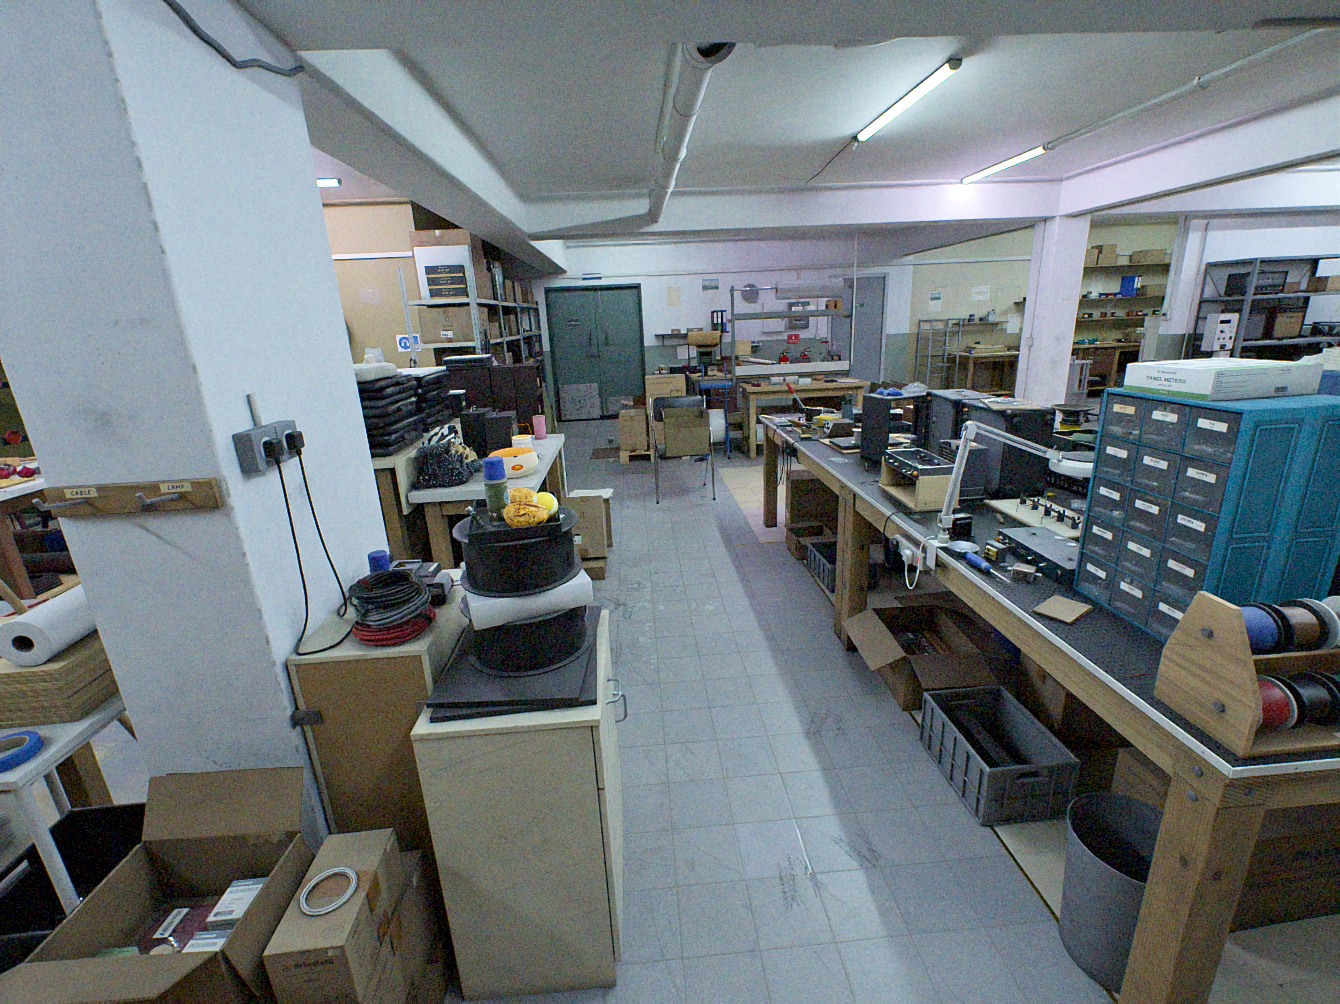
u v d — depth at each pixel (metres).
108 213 1.057
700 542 4.309
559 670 1.369
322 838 1.472
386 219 5.331
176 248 1.110
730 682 2.657
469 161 3.520
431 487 3.025
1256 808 1.007
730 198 5.504
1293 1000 1.374
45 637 1.306
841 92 3.214
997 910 1.608
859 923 1.591
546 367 9.475
